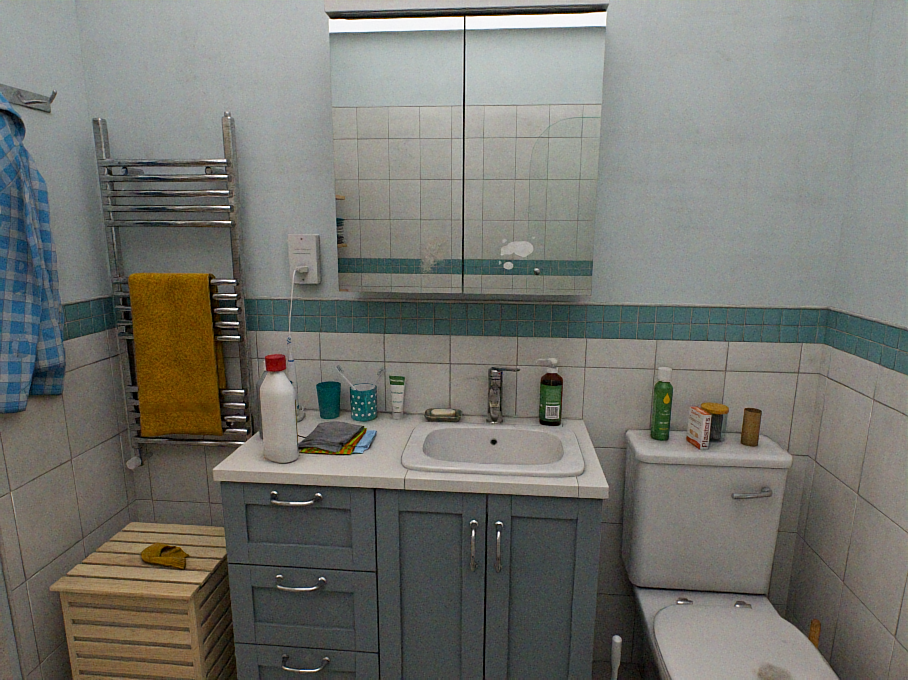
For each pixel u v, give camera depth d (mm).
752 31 1460
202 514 1891
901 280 1299
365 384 1726
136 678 1500
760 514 1516
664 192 1559
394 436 1556
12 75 1402
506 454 1597
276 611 1433
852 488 1450
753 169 1527
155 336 1660
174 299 1637
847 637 1456
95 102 1649
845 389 1489
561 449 1479
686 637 1344
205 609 1485
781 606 1772
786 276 1576
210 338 1649
